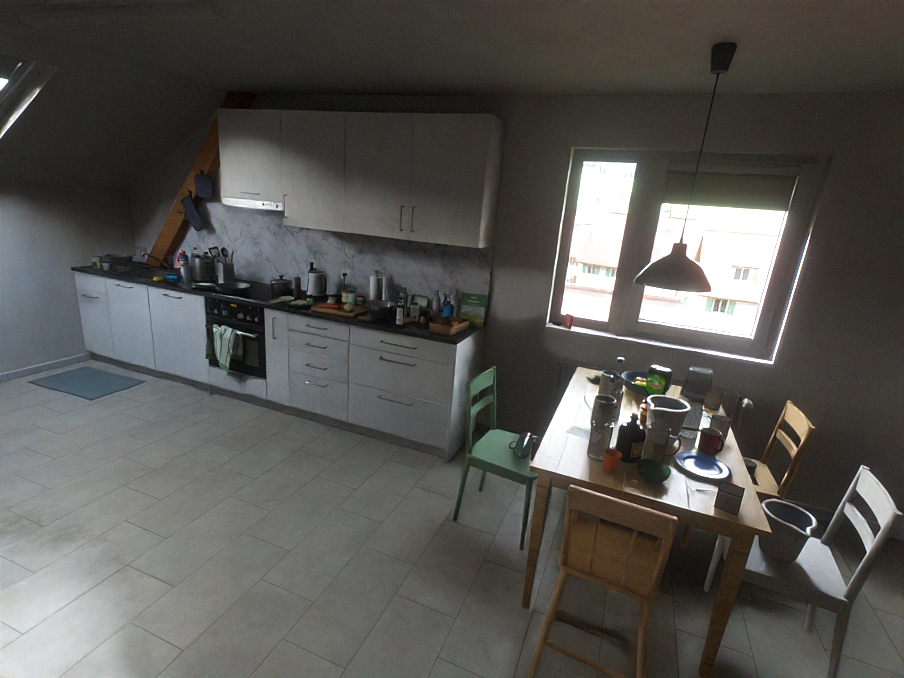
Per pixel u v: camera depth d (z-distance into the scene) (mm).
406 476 3125
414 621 2071
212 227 4389
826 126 2608
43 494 2696
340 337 3412
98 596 2081
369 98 3544
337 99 3642
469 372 3430
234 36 2416
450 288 3638
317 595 2163
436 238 3225
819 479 3014
